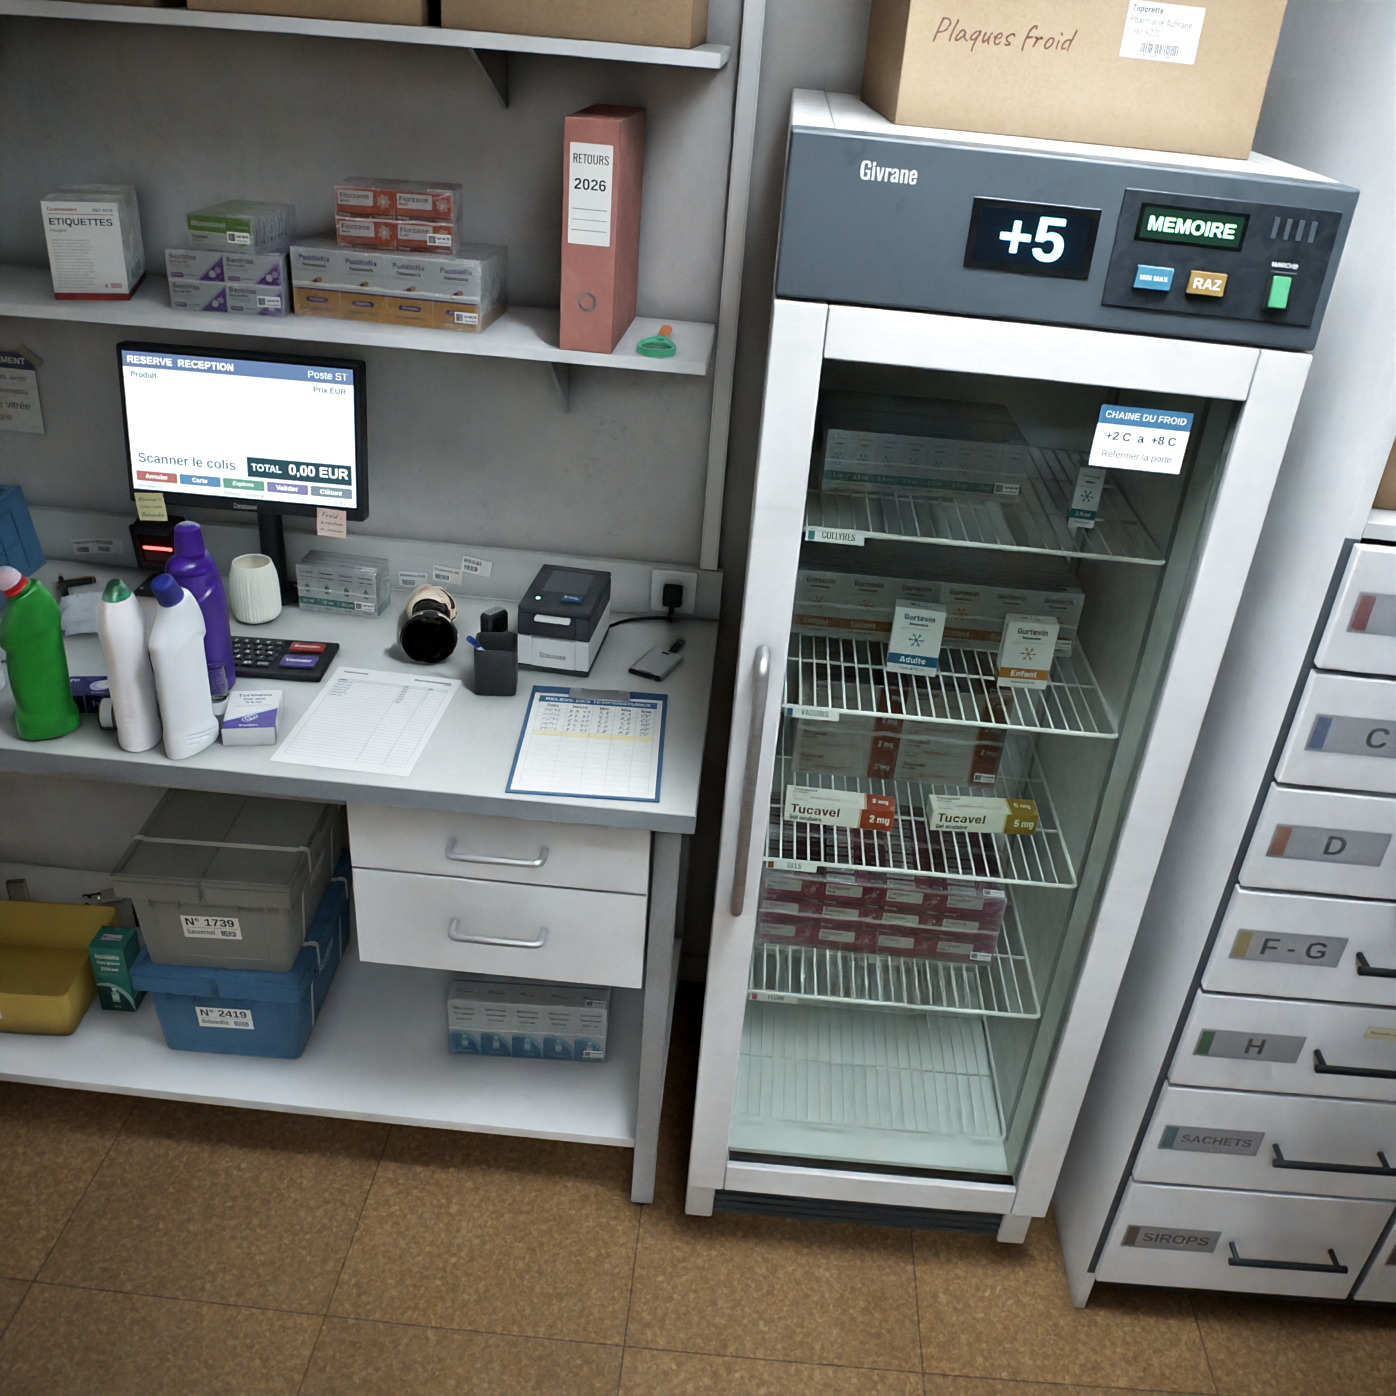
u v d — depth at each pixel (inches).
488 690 80.83
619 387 86.12
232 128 78.88
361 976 99.25
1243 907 67.59
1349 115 60.80
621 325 77.26
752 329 83.79
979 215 53.35
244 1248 84.66
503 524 91.44
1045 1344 83.49
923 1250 89.27
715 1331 82.48
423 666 83.77
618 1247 87.45
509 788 72.03
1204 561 60.70
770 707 65.74
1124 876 70.06
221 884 81.87
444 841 74.09
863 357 56.64
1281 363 55.87
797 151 52.51
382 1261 84.82
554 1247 87.00
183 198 81.11
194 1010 88.41
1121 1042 82.09
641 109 75.61
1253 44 56.85
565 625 82.54
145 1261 83.04
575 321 73.80
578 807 71.47
